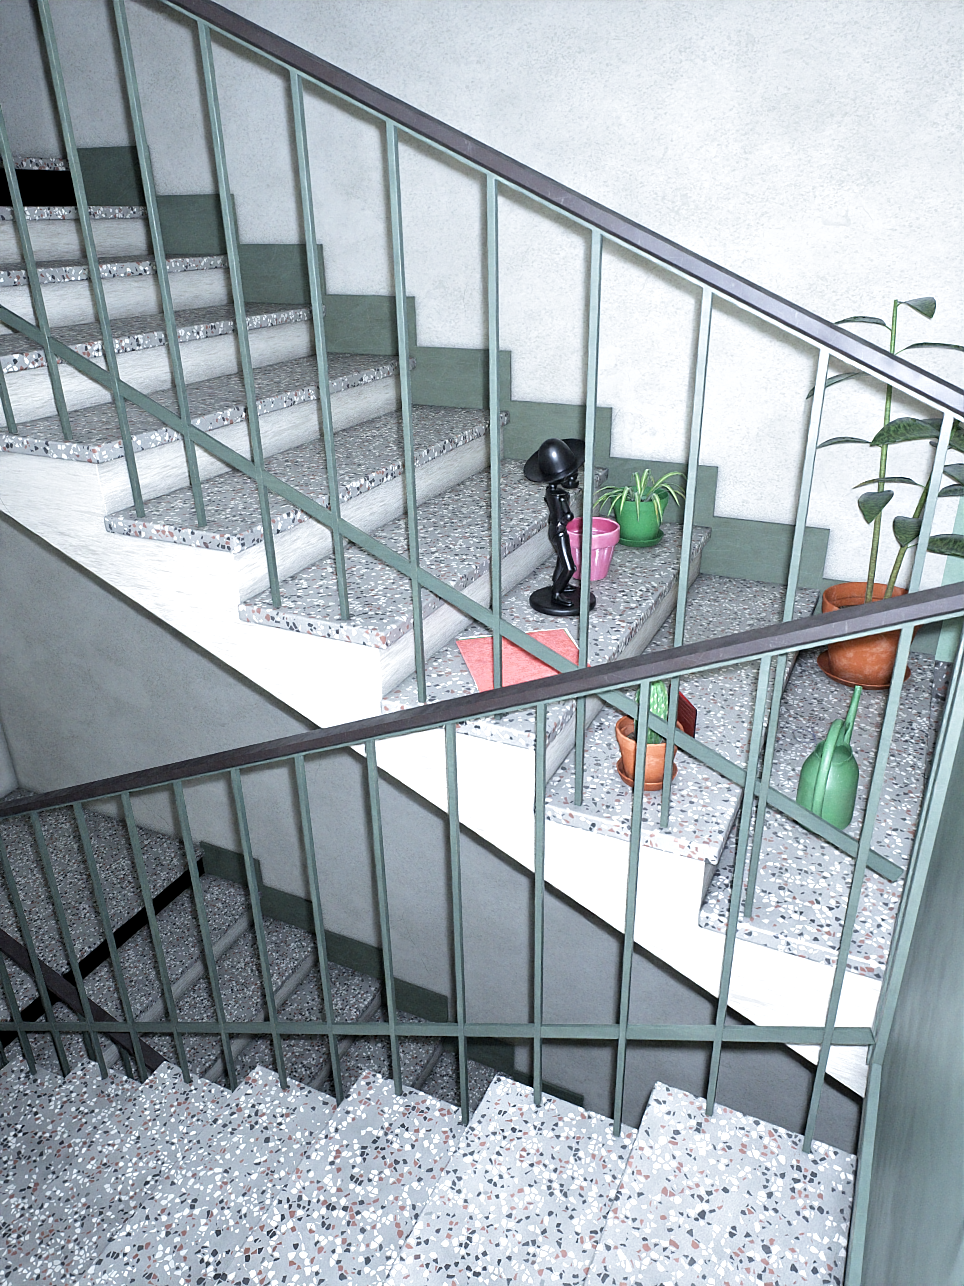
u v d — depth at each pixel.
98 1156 2.112
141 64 2.805
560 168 2.402
